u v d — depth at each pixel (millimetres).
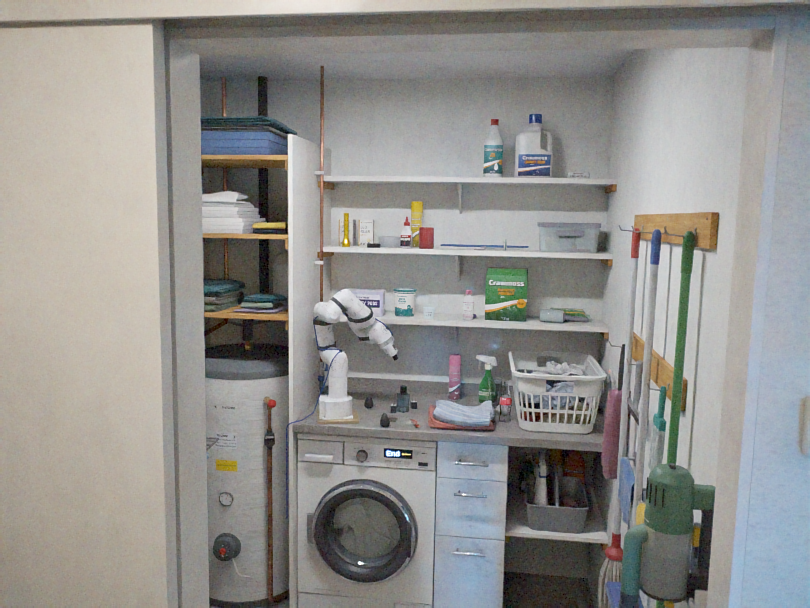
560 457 3260
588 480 3378
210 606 3132
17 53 1031
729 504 1046
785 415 991
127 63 1009
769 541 1015
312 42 1051
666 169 2032
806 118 941
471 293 3156
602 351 3212
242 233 2917
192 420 1177
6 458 1116
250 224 2988
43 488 1113
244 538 3069
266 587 3129
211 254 3517
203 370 1213
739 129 1394
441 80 3251
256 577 3104
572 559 3437
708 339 1554
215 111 3425
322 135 3055
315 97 3346
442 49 1080
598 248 3240
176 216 1094
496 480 2826
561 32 972
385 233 3376
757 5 933
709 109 1611
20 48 1030
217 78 3351
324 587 3014
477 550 2873
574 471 3237
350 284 3432
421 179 3062
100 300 1060
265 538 3099
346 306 2901
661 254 2057
